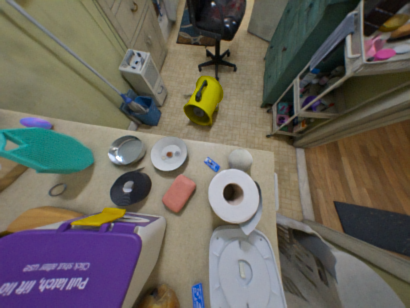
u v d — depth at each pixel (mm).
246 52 1823
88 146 358
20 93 705
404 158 1238
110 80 1074
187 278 253
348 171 1204
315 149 1285
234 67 1648
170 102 1559
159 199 303
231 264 224
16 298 162
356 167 1215
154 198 304
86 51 918
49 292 160
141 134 368
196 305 234
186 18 2092
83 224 180
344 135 979
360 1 727
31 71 728
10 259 173
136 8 1235
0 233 285
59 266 166
